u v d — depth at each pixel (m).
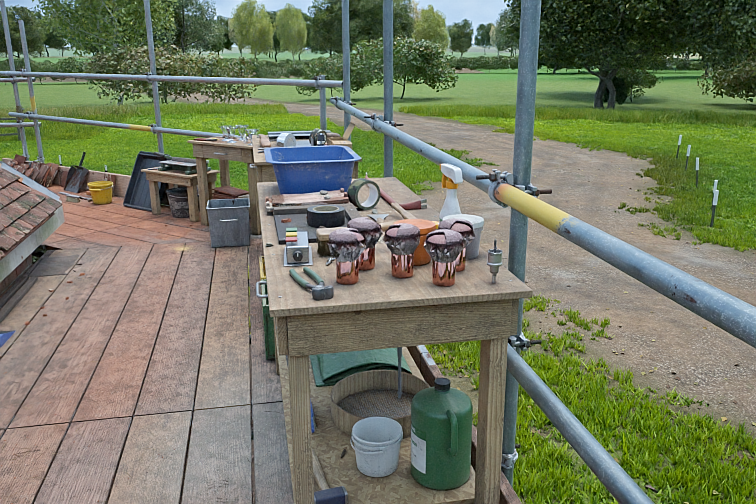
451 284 1.578
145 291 4.062
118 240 5.169
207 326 3.537
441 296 1.514
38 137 7.470
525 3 1.648
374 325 1.530
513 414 1.966
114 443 2.480
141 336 3.416
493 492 1.739
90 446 2.462
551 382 8.168
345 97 4.782
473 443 2.140
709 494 6.064
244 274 4.363
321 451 2.037
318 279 1.580
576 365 8.564
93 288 4.119
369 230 1.652
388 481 1.893
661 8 44.472
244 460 2.374
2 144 29.604
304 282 1.559
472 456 2.156
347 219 2.171
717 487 6.120
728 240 14.233
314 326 1.502
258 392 2.848
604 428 7.165
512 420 1.972
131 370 3.051
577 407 7.578
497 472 1.724
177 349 3.265
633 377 8.147
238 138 5.548
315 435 2.122
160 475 2.291
